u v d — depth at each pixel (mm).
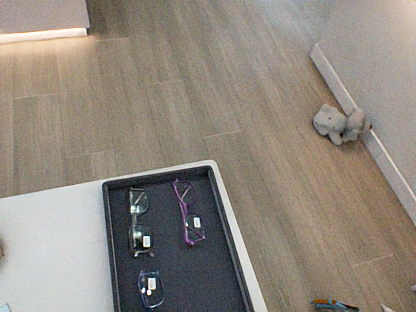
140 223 648
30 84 2005
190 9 2529
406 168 1773
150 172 740
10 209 667
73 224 663
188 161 1834
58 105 1945
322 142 1993
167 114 1990
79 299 595
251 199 1751
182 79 2150
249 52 2345
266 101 2122
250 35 2441
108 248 616
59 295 595
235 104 2084
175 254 646
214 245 662
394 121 1794
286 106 2116
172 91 2088
